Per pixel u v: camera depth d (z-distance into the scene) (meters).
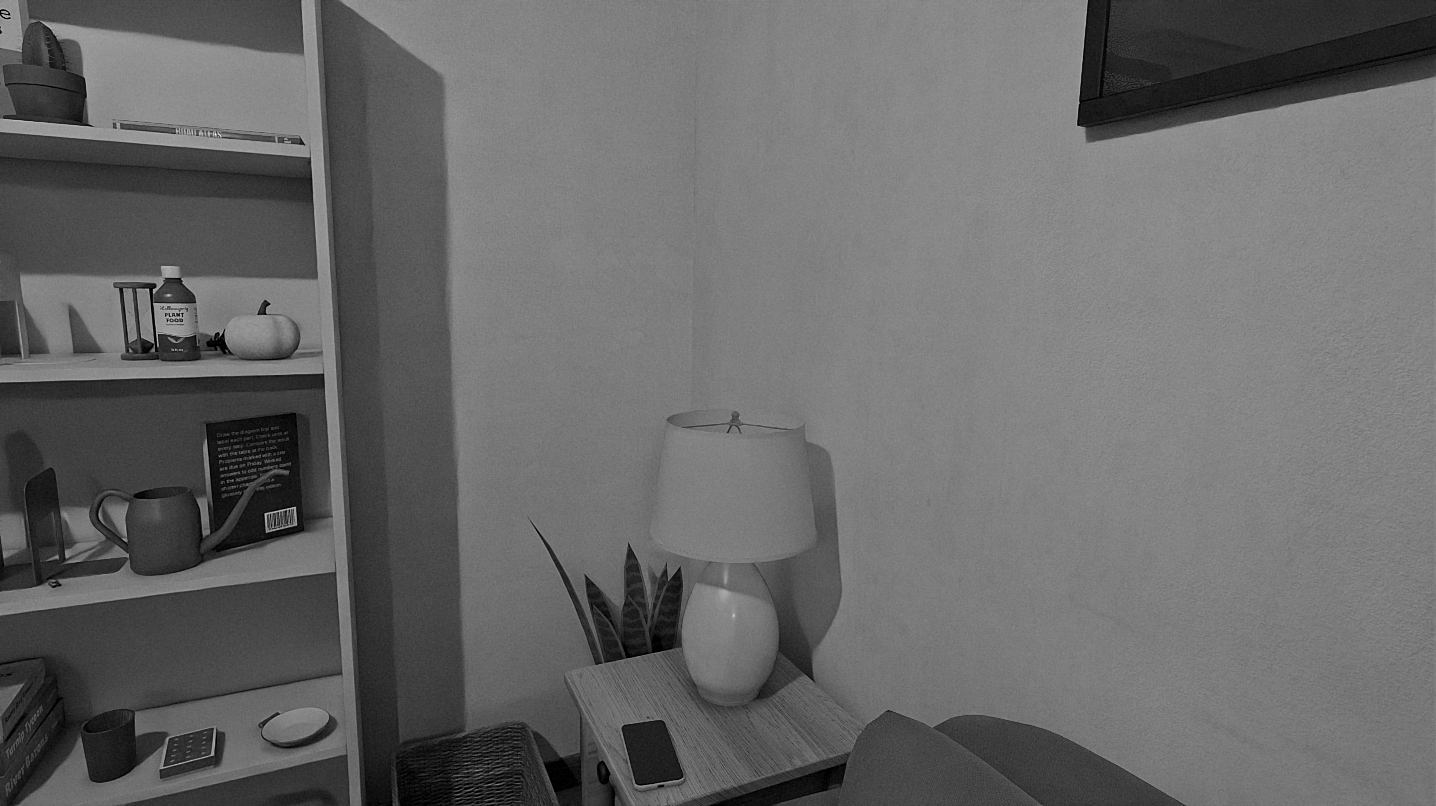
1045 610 0.892
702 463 1.104
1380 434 0.589
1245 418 0.679
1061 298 0.851
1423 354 0.562
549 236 1.631
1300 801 0.653
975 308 0.971
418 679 1.648
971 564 0.999
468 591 1.668
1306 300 0.630
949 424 1.025
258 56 1.330
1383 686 0.595
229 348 1.214
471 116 1.527
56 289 1.256
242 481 1.307
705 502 1.102
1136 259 0.767
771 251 1.444
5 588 1.117
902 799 0.643
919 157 1.054
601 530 1.786
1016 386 0.916
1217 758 0.716
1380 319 0.585
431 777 1.640
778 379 1.443
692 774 1.046
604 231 1.682
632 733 1.125
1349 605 0.613
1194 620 0.730
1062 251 0.847
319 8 1.305
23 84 1.032
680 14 1.684
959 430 1.008
